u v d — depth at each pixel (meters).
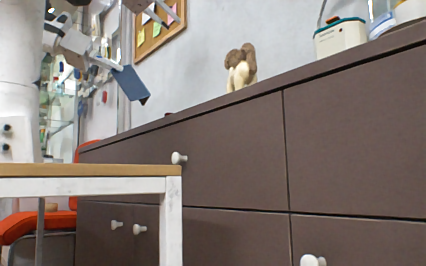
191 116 0.746
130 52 1.887
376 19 0.615
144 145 0.931
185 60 1.408
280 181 0.528
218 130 0.666
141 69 1.760
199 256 0.686
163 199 0.490
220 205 0.644
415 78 0.380
